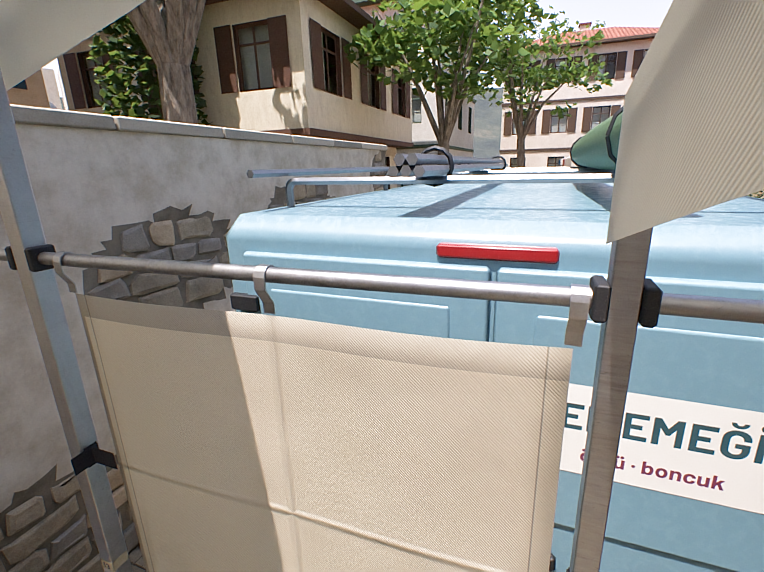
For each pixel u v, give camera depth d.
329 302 1.097
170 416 0.759
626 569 1.005
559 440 0.523
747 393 0.801
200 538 0.837
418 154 1.008
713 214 0.991
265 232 1.175
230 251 1.210
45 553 1.795
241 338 0.652
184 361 0.704
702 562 0.933
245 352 0.658
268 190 3.061
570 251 0.886
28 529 1.740
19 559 1.706
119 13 0.623
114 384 0.792
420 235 1.018
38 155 1.659
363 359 0.580
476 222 0.992
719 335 0.796
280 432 0.683
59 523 1.838
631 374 0.870
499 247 0.919
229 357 0.671
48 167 1.697
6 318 1.603
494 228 0.969
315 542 0.729
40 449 1.751
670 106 0.262
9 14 0.701
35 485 1.744
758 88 0.156
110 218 1.960
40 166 1.670
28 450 1.709
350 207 1.369
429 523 0.627
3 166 0.701
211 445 0.746
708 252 0.805
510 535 0.585
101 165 1.901
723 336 0.793
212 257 2.606
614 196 0.439
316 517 0.711
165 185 2.221
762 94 0.153
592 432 0.492
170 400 0.746
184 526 0.844
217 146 2.546
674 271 0.816
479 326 0.971
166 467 0.808
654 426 0.881
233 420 0.710
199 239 2.496
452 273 0.960
